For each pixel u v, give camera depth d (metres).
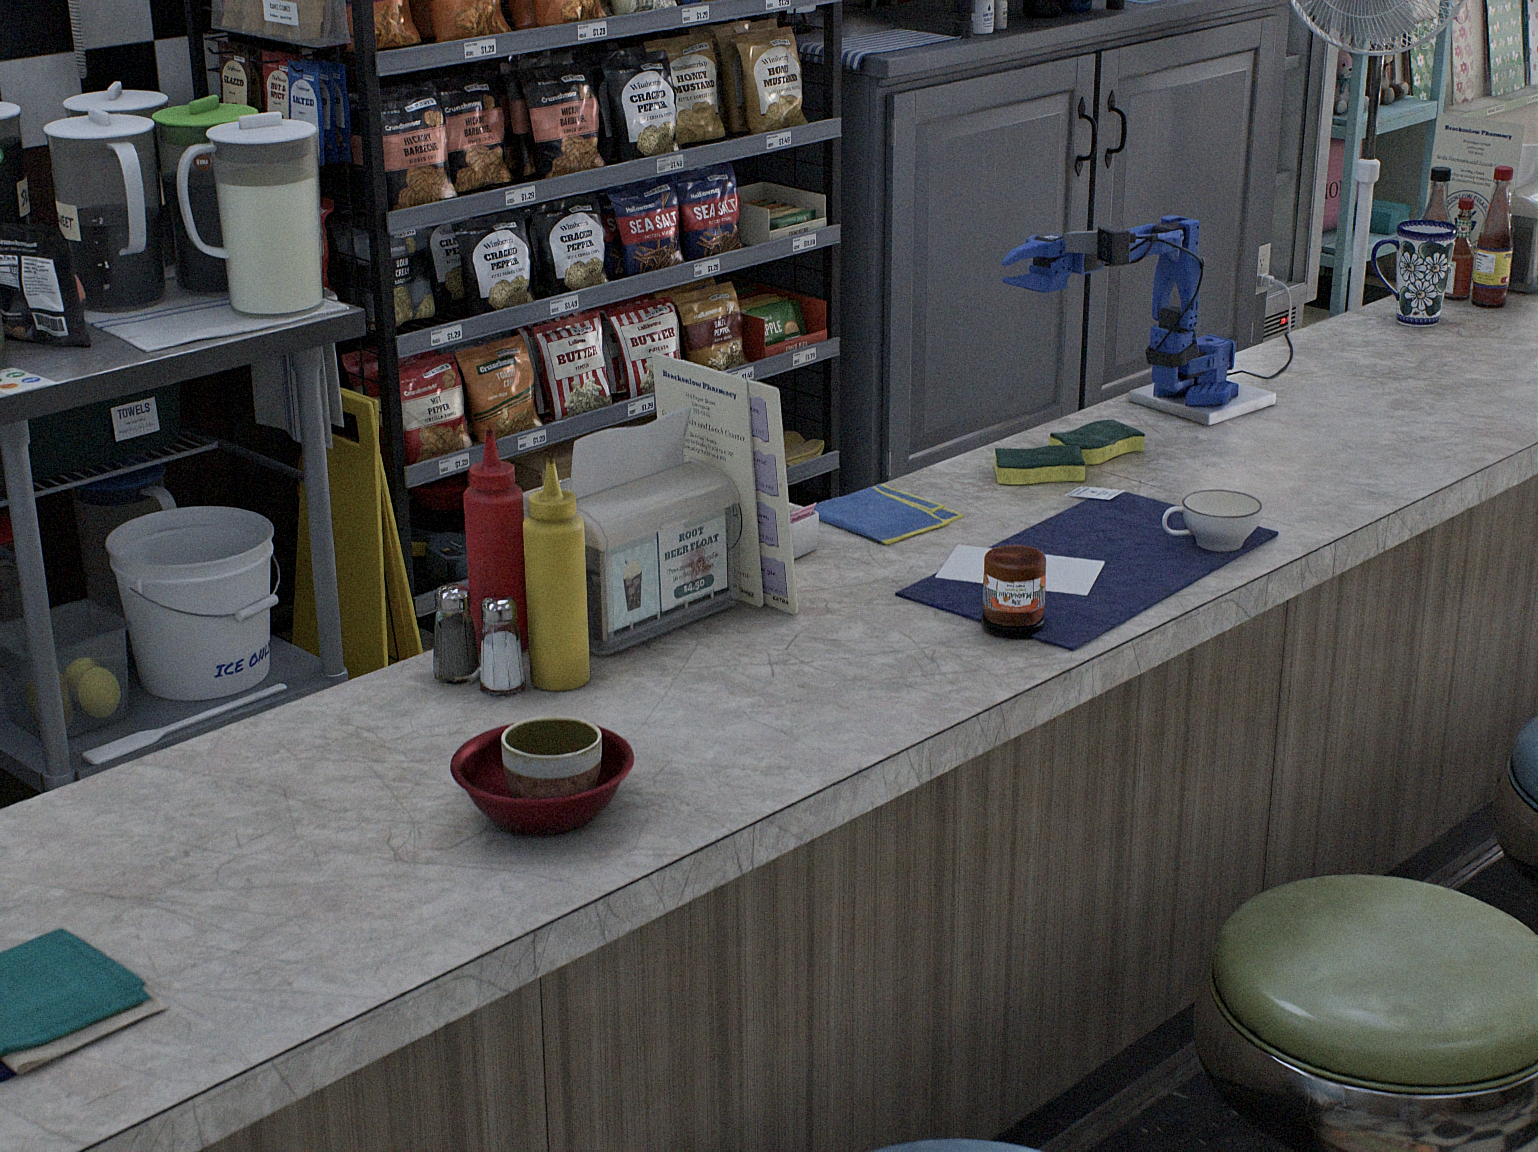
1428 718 3.285
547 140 3.860
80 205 3.412
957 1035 2.629
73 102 3.467
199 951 1.863
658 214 4.076
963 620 2.470
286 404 3.687
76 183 3.400
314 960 1.849
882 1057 2.533
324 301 3.387
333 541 3.795
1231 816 2.951
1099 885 2.765
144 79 3.880
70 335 3.203
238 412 4.088
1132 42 4.837
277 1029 1.758
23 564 3.165
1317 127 5.809
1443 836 3.418
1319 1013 2.372
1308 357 3.343
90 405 3.475
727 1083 2.347
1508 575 3.348
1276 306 5.882
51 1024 1.739
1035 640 2.420
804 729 2.229
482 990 1.867
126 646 3.712
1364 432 3.033
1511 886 3.449
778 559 2.470
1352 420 3.079
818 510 2.754
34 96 3.749
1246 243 5.311
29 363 3.147
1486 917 2.543
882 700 2.288
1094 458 2.918
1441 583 3.202
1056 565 2.599
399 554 3.739
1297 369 3.290
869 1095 2.534
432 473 3.804
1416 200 6.490
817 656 2.386
